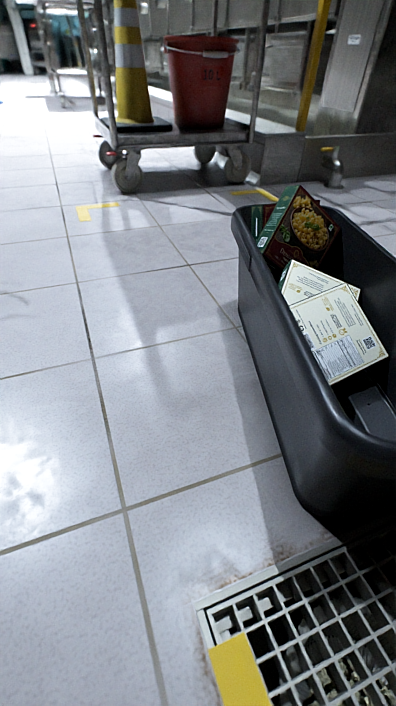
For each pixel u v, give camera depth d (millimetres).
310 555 384
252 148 1476
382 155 1621
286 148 1431
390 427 455
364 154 1583
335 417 268
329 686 400
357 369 471
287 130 1436
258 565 375
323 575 392
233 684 303
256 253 488
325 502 376
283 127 1497
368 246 538
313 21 1643
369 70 1380
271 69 1904
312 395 297
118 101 1322
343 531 404
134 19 1174
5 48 8175
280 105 3660
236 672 309
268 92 3802
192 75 1281
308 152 1478
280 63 1851
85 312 733
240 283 675
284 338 362
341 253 617
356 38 1398
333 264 644
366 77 1399
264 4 1124
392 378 480
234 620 356
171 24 3162
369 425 457
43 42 4250
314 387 297
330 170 1574
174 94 1371
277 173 1489
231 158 1424
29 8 9120
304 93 1329
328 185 1508
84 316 722
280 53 1828
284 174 1504
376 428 453
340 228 618
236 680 305
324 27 1200
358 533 403
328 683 402
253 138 1387
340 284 504
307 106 1354
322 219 592
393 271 481
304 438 371
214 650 320
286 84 1883
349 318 491
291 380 398
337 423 265
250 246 510
